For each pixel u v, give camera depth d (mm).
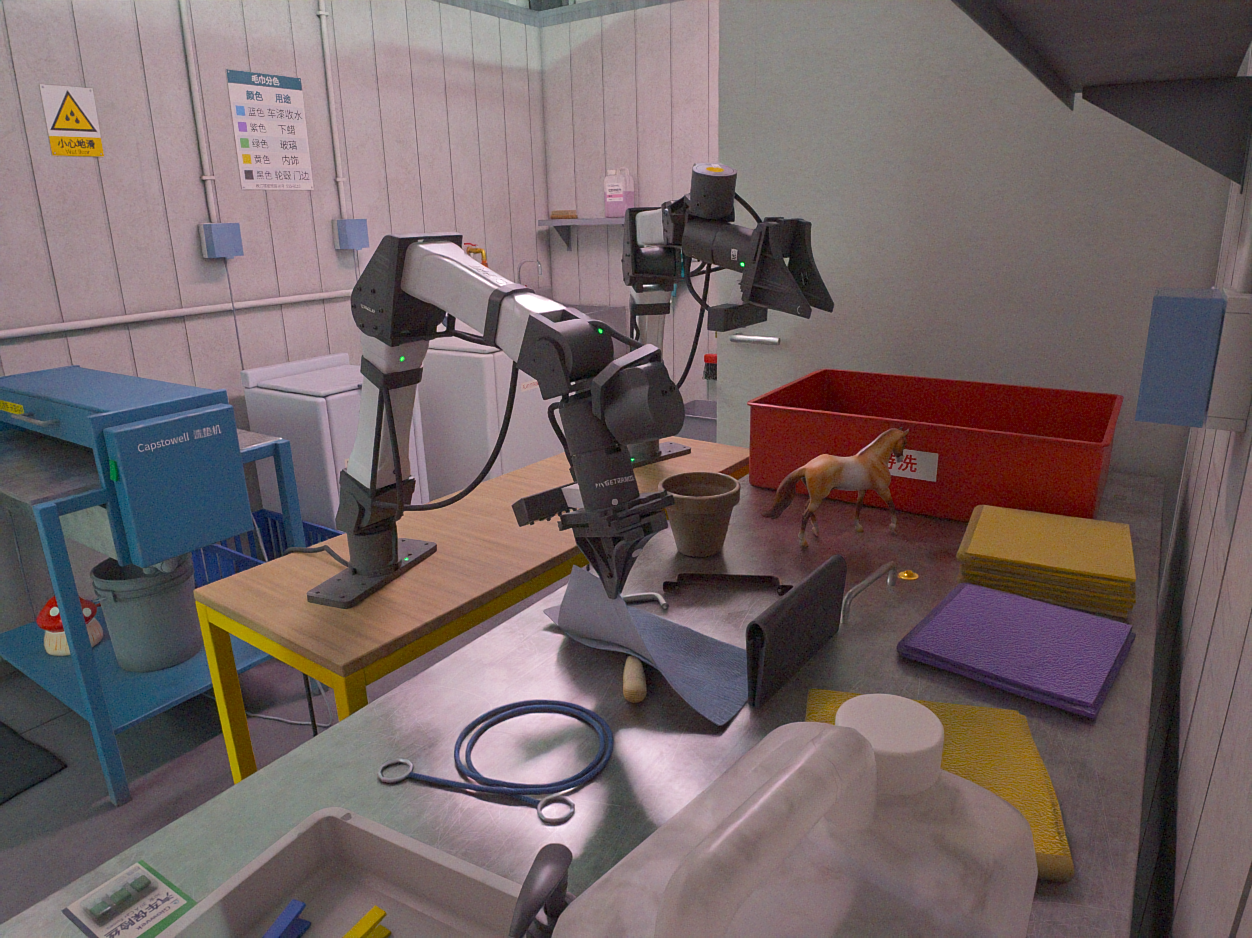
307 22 2926
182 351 2731
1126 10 711
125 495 1724
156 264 2615
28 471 1832
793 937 268
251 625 967
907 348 1730
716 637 913
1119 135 1427
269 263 2952
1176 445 1507
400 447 992
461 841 618
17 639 2258
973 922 278
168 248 2640
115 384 2058
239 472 1936
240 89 2755
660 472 1484
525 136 3982
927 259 1661
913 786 325
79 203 2395
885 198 1673
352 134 3162
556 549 1151
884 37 1590
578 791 671
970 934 274
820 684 816
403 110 3348
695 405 3918
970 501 1208
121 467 1704
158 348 2662
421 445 3021
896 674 829
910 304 1703
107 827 1770
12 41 2182
